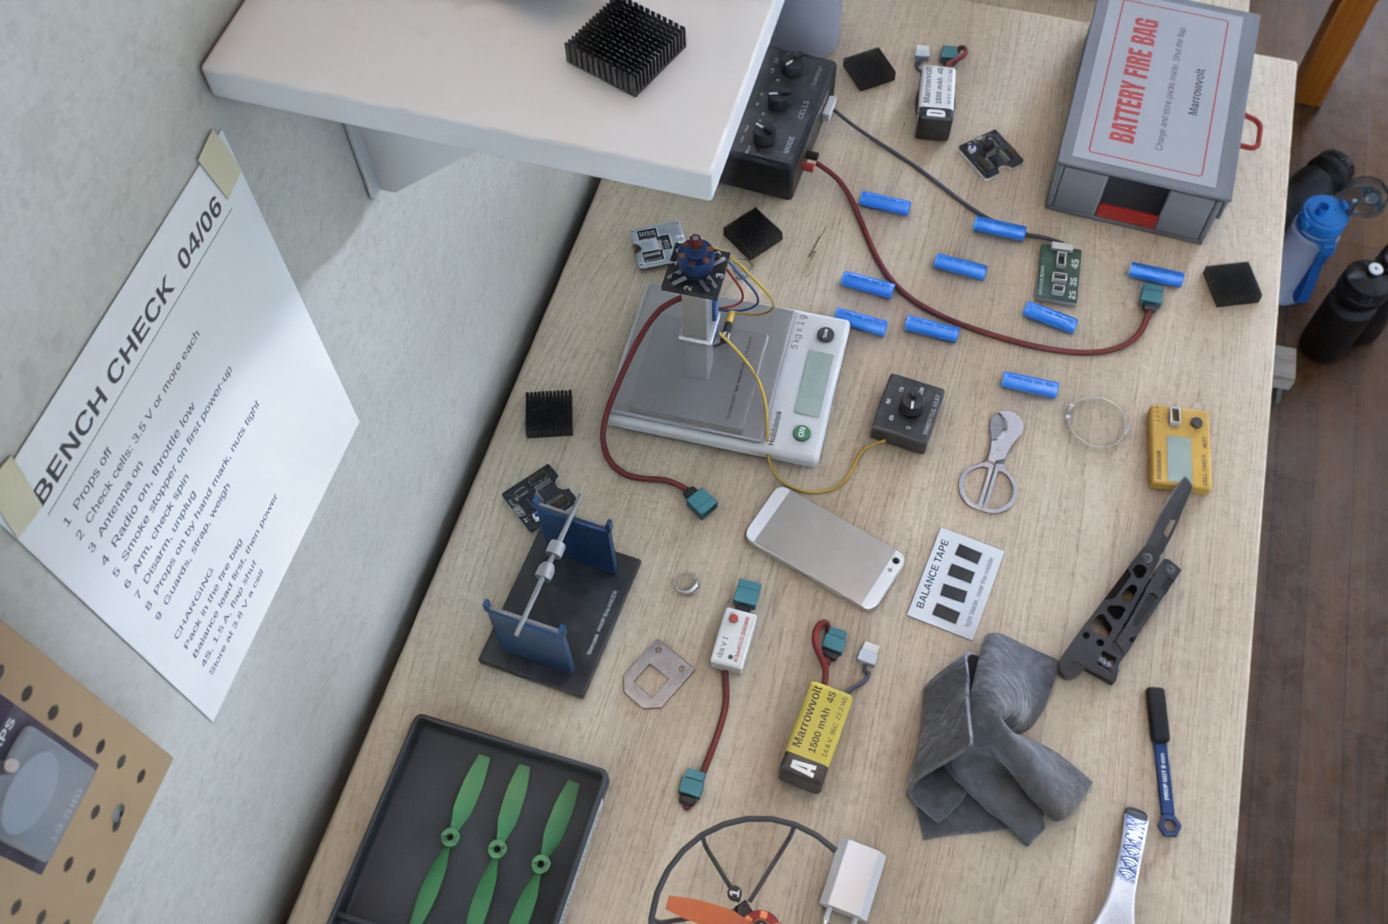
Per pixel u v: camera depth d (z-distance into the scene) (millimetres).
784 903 932
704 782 977
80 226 554
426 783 974
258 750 847
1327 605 1858
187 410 668
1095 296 1200
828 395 1125
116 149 565
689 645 1032
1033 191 1263
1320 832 1698
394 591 1022
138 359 616
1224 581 1055
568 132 583
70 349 566
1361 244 2184
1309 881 1667
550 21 619
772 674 1019
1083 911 928
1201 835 954
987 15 1387
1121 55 1261
